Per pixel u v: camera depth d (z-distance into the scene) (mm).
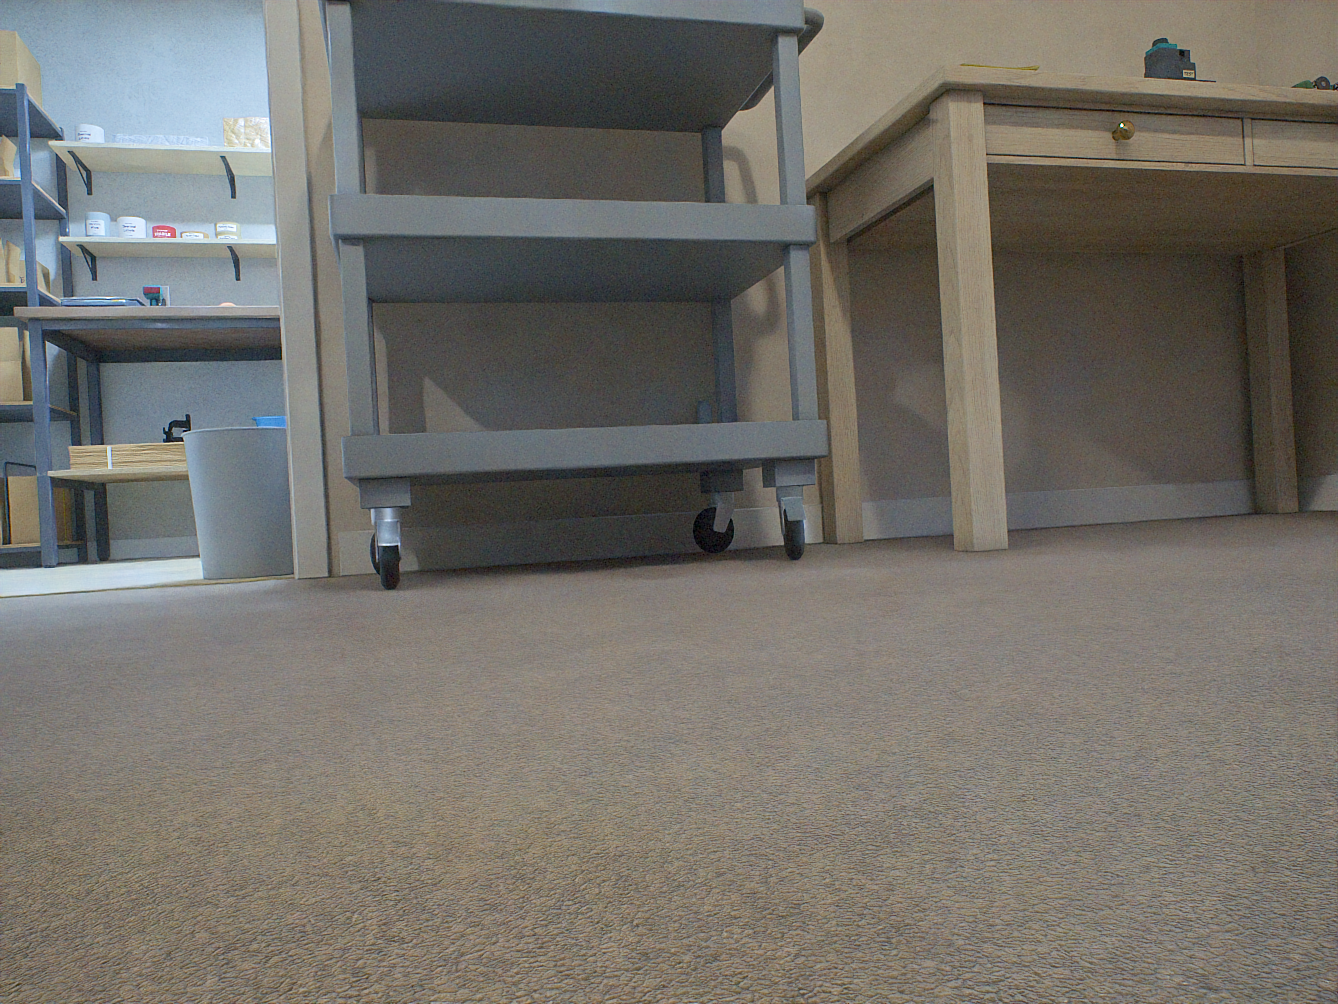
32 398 3853
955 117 1532
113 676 699
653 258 1624
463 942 230
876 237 1987
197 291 4314
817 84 2120
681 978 206
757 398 2075
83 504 4157
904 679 522
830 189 2001
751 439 1551
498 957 221
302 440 1835
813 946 218
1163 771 333
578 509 1975
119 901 268
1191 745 363
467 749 420
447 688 573
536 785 359
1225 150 1686
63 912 262
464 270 1633
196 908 260
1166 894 234
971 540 1536
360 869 282
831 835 288
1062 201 1807
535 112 1854
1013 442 2228
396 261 1552
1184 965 200
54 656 839
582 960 217
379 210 1413
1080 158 1617
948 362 1572
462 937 232
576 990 204
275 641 859
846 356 2024
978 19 2221
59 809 362
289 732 475
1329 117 1743
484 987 207
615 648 699
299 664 707
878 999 193
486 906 250
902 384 2160
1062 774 336
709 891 252
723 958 214
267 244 4178
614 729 443
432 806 340
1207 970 197
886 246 2064
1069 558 1297
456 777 376
